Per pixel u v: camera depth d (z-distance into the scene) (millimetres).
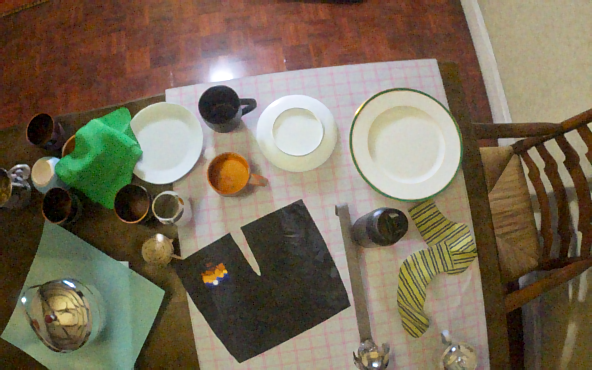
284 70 1811
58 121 961
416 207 972
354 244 922
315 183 971
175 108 965
